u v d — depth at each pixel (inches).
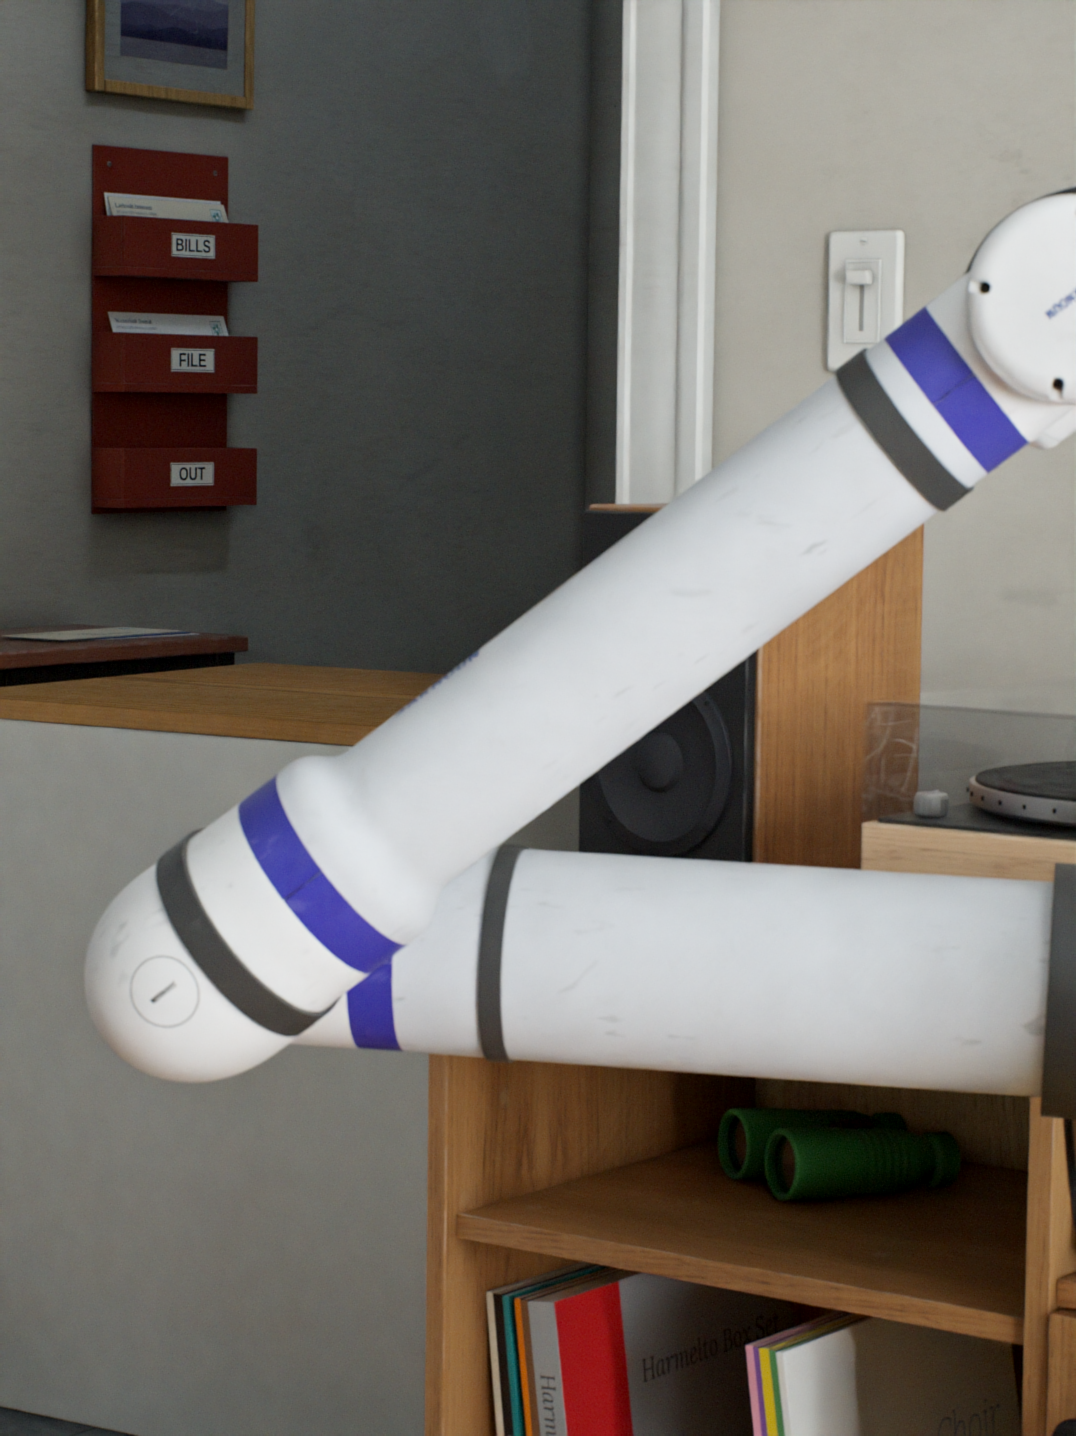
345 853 70.68
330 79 209.03
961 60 111.34
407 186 215.44
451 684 71.32
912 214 112.73
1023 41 110.01
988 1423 105.93
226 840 71.77
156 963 71.44
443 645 221.15
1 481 189.42
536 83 225.20
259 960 71.17
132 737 148.10
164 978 71.38
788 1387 97.61
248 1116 146.20
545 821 141.85
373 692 158.64
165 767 147.27
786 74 115.18
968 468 69.29
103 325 194.72
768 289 116.10
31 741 151.08
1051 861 89.18
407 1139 141.96
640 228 118.39
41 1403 153.38
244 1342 147.14
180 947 71.31
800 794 101.57
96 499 194.78
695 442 117.33
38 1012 151.92
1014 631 111.49
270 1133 145.65
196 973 71.24
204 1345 148.30
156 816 147.70
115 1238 150.49
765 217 116.00
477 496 222.98
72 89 191.86
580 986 75.60
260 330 205.44
